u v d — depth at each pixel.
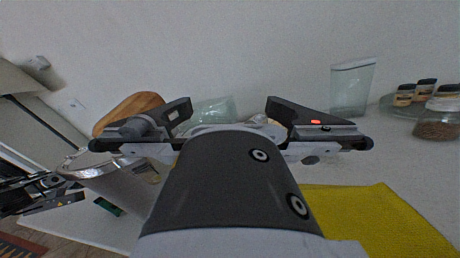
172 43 0.687
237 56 0.664
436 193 0.265
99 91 0.984
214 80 0.761
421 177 0.299
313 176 0.369
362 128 0.508
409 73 0.573
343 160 0.393
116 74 0.867
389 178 0.314
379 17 0.493
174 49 0.703
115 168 0.212
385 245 0.210
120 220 0.392
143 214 0.285
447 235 0.211
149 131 0.095
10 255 1.137
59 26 0.751
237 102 0.816
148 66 0.789
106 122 0.243
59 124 1.249
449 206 0.242
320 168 0.387
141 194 0.254
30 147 1.084
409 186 0.288
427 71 0.557
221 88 0.782
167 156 0.079
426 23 0.480
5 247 1.229
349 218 0.254
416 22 0.483
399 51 0.538
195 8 0.583
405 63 0.556
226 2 0.552
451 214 0.232
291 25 0.555
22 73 0.886
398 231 0.221
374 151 0.396
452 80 0.559
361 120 0.558
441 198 0.256
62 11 0.699
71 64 0.889
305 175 0.378
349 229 0.239
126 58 0.787
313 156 0.097
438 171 0.301
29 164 1.102
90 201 0.507
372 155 0.384
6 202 0.265
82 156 0.287
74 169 0.232
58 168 0.236
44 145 1.149
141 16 0.642
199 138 0.064
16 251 1.159
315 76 0.650
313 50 0.590
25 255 1.102
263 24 0.571
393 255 0.199
